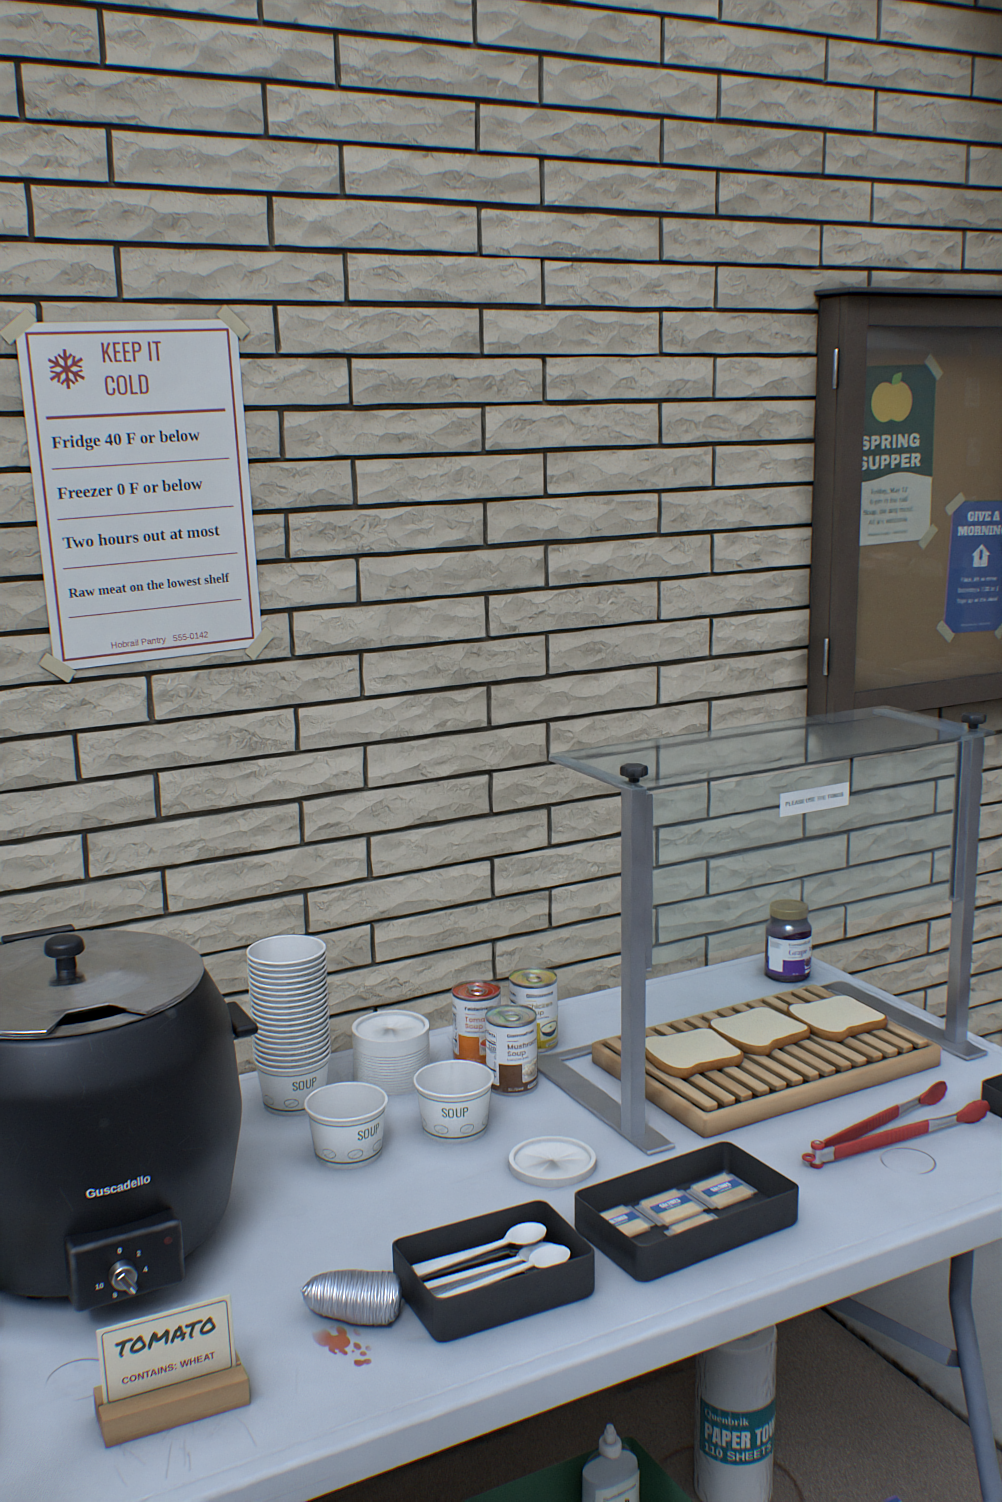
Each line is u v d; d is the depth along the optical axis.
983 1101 1.832
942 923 2.751
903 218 2.389
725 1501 2.193
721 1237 1.553
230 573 1.970
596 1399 2.459
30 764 1.895
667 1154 1.771
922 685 2.515
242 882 2.066
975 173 2.442
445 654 2.148
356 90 1.937
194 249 1.878
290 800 2.088
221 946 2.070
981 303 2.413
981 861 2.767
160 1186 1.454
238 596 1.981
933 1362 2.537
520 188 2.062
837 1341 2.598
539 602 2.206
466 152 2.025
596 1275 1.527
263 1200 1.685
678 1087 1.867
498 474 2.133
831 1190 1.683
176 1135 1.461
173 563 1.930
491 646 2.182
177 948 1.612
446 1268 1.515
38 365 1.804
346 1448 1.286
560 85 2.061
